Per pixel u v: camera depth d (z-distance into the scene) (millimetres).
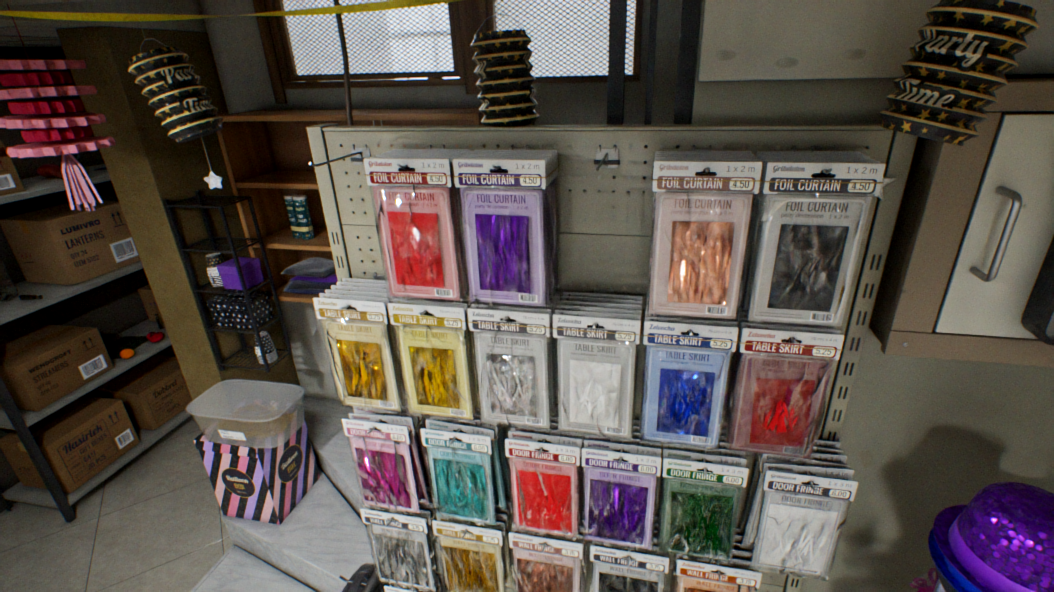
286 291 2278
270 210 2261
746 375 835
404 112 1877
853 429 1056
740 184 715
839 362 921
